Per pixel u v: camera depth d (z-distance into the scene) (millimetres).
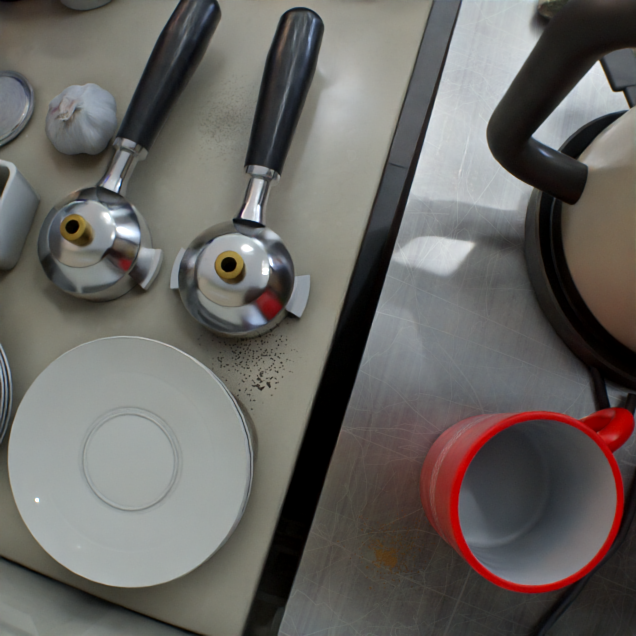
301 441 380
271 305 360
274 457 377
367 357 361
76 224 358
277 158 369
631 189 265
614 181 280
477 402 356
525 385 358
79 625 323
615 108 388
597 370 352
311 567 341
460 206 376
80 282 363
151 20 430
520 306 366
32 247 401
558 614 328
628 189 268
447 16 1399
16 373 387
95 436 357
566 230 332
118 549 339
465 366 360
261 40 425
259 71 421
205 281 354
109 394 357
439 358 361
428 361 361
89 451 355
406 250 372
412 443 353
